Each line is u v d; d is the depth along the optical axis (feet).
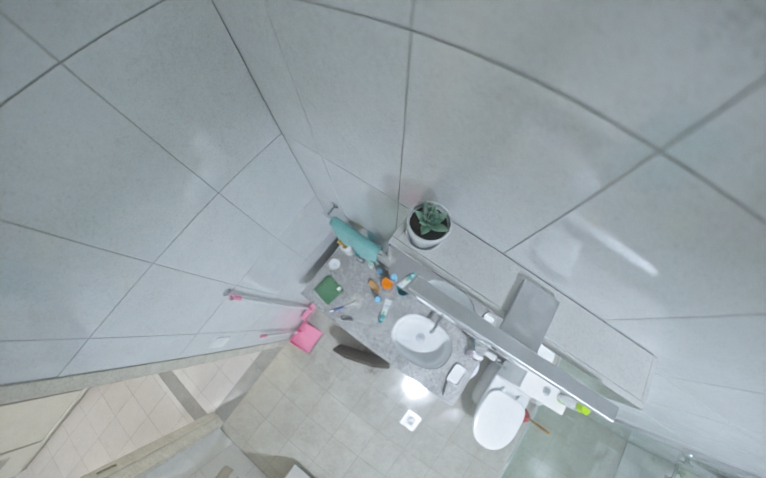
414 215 1.554
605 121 0.630
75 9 0.788
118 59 1.039
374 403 6.363
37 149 0.930
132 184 1.471
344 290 4.915
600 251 1.058
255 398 6.334
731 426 1.377
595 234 1.002
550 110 0.724
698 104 0.441
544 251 1.372
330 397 6.414
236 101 1.839
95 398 6.017
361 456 5.790
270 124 2.306
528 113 0.786
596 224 0.956
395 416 6.221
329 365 6.767
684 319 0.974
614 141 0.655
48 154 0.981
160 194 1.703
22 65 0.740
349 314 4.733
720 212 0.564
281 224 3.522
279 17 1.080
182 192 1.872
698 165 0.530
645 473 4.662
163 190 1.709
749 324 0.727
